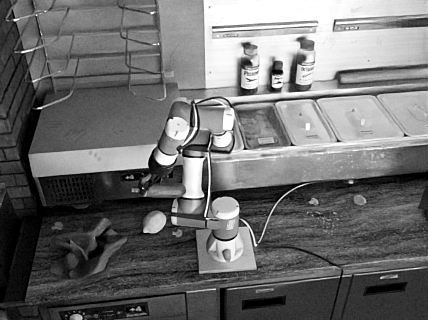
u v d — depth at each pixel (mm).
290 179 1816
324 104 2004
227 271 1590
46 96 1929
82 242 1631
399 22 1973
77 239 1632
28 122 1838
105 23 1830
